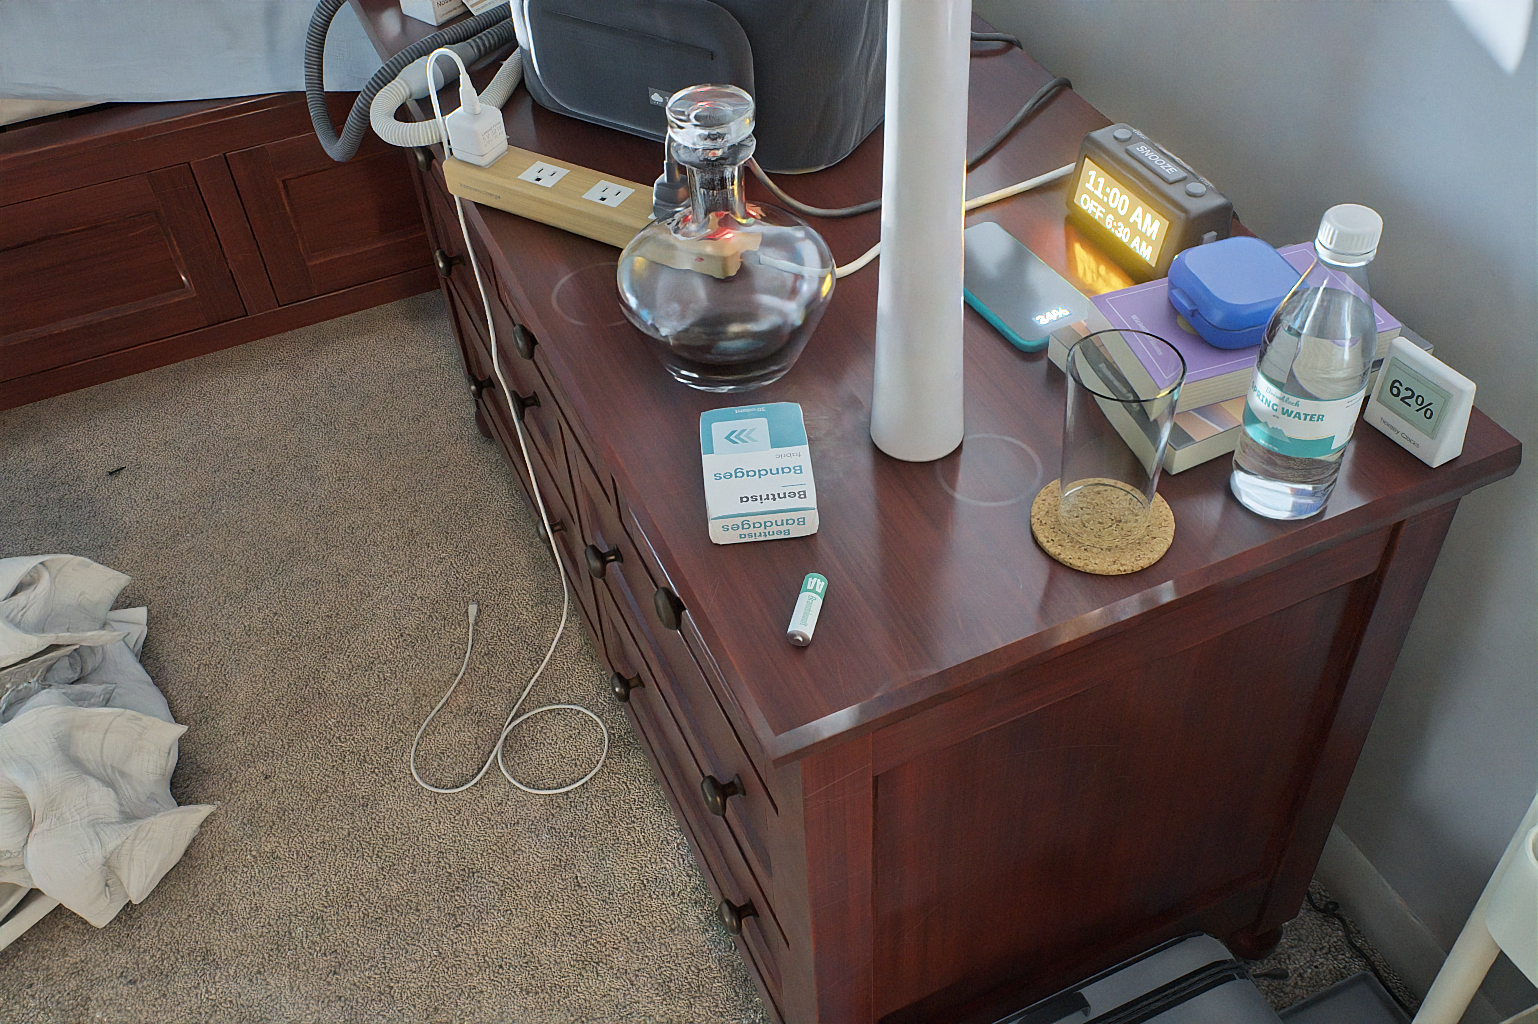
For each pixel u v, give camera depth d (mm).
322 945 1549
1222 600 999
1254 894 1368
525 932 1547
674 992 1491
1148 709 1071
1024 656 873
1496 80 1016
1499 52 1007
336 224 2144
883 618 884
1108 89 1448
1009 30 1585
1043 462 976
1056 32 1501
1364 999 1449
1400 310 1172
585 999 1490
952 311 908
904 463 982
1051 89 1312
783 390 1043
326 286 2193
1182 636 1008
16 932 1550
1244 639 1064
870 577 909
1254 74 1242
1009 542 925
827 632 878
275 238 2110
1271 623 1065
